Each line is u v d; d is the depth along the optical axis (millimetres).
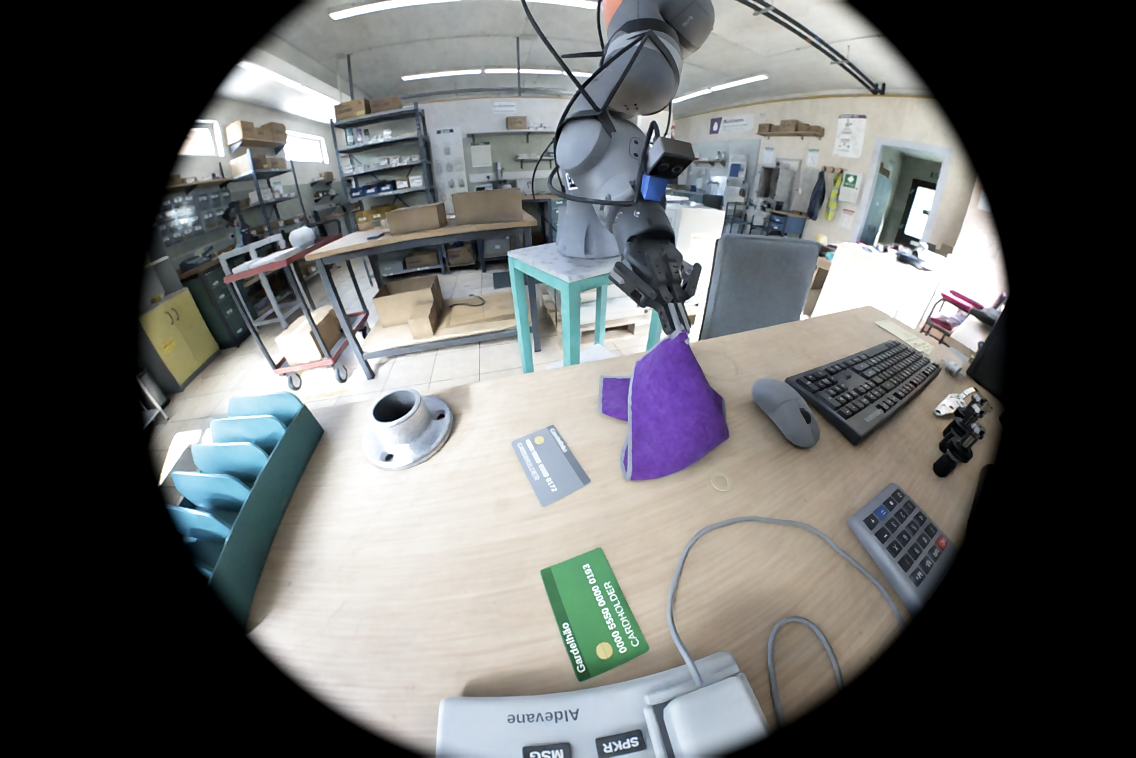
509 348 1789
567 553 194
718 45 2192
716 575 170
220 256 1527
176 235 1222
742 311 712
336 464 247
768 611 139
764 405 299
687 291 303
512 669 122
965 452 156
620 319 1818
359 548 179
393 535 194
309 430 255
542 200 2927
